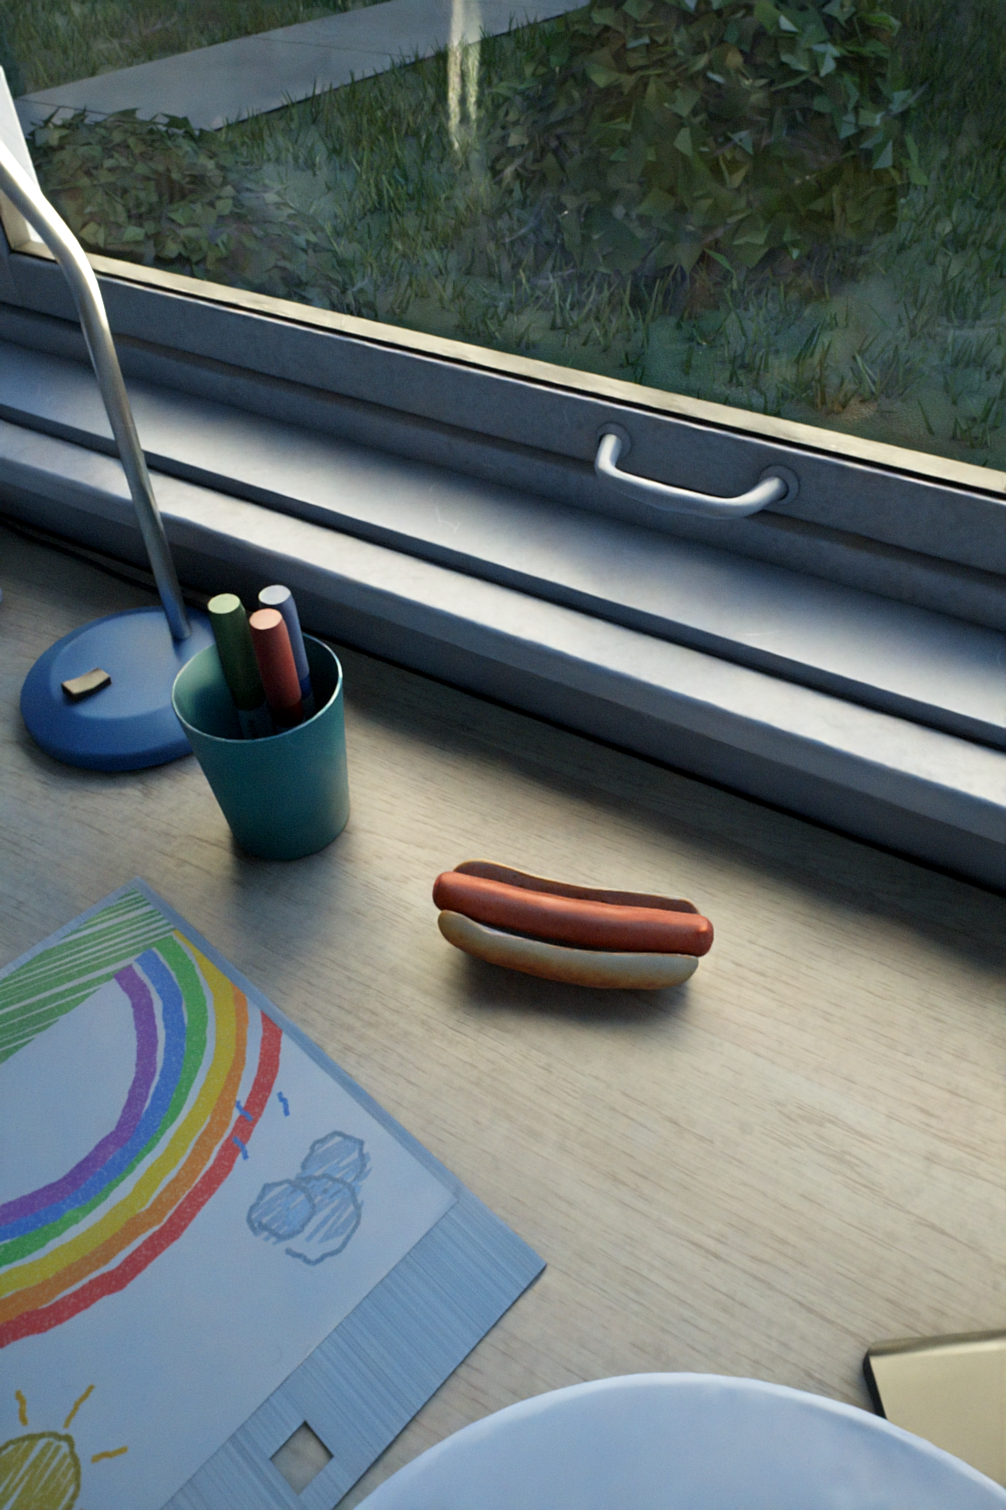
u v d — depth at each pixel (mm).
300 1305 405
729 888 537
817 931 517
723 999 493
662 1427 245
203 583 727
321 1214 428
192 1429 377
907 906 526
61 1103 464
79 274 496
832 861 547
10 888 549
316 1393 384
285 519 647
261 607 484
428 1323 399
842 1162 439
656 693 536
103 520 740
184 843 567
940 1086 461
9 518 829
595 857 553
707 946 476
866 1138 446
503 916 490
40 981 508
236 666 498
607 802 579
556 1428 246
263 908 536
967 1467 239
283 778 506
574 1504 235
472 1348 393
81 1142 452
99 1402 384
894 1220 422
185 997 499
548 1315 402
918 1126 449
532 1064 473
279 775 504
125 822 578
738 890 536
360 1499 364
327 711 498
